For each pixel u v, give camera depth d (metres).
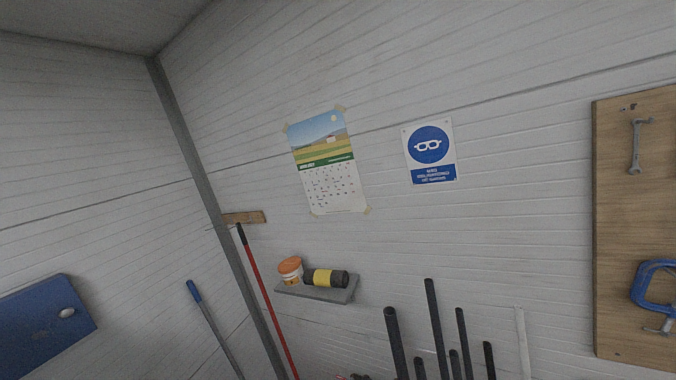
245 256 1.305
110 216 0.894
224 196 1.209
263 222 1.096
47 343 0.683
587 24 0.444
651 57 0.423
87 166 0.856
